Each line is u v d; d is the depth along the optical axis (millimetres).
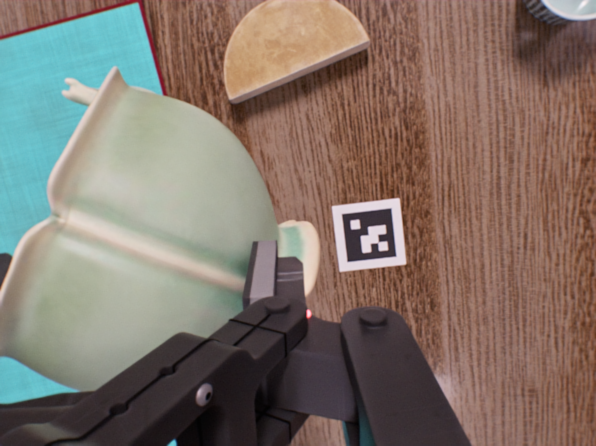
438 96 477
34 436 58
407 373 78
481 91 474
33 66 490
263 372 85
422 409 70
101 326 119
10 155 504
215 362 74
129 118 130
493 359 509
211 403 73
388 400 72
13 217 513
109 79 131
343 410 95
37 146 501
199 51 483
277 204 499
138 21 479
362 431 75
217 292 133
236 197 135
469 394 516
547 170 481
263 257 127
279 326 93
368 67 476
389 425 68
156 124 131
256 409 101
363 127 484
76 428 62
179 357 76
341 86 480
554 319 500
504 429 519
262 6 448
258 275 117
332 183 494
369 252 501
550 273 494
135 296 119
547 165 480
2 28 490
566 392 510
